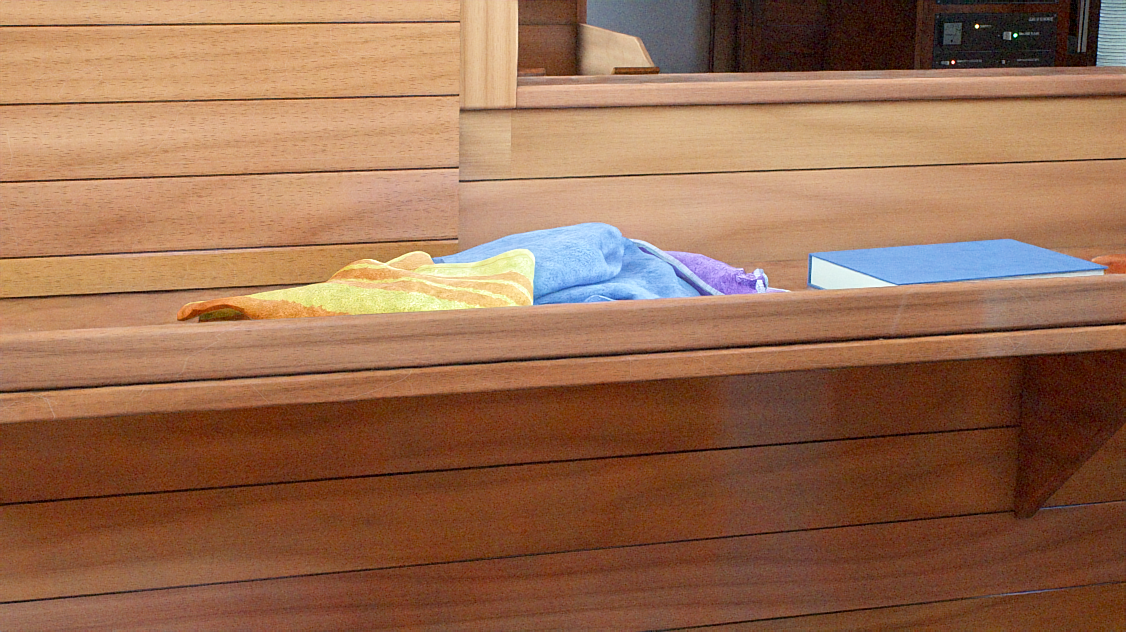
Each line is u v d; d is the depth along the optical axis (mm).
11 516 1841
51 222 1788
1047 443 2095
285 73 1824
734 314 1655
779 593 2098
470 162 1906
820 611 2117
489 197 1918
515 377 1607
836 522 2101
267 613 1934
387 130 1863
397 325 1571
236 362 1538
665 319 1638
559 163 1933
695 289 1770
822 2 6864
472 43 1875
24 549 1850
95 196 1795
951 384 2111
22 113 1762
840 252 1907
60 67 1764
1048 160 2093
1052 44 6454
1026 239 2103
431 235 1896
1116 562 2217
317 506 1927
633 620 2053
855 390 2078
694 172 1977
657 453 2027
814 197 2020
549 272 1674
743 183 1994
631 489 2023
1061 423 2068
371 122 1857
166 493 1880
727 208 1994
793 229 2020
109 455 1857
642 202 1966
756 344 1669
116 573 1881
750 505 2067
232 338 1533
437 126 1877
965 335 1725
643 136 1953
